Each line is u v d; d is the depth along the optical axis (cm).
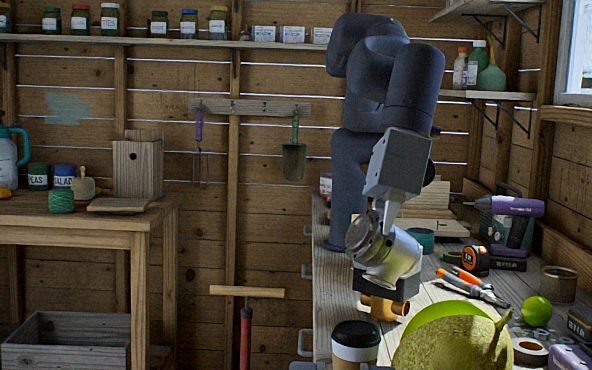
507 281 136.3
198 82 241.9
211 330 258.0
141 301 200.1
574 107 149.5
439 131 88.4
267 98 241.9
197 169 247.4
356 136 151.7
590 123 137.1
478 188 218.1
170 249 243.0
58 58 242.2
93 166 248.6
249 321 195.4
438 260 150.9
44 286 257.4
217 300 255.8
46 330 242.0
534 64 185.2
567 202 157.8
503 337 72.8
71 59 242.1
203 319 257.3
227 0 236.5
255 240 251.2
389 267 85.1
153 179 222.3
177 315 257.5
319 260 147.0
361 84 94.6
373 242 82.5
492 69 178.2
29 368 211.6
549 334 104.8
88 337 242.8
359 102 141.1
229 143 240.8
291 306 255.1
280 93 241.5
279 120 243.2
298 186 247.1
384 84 94.2
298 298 254.5
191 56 240.3
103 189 243.9
